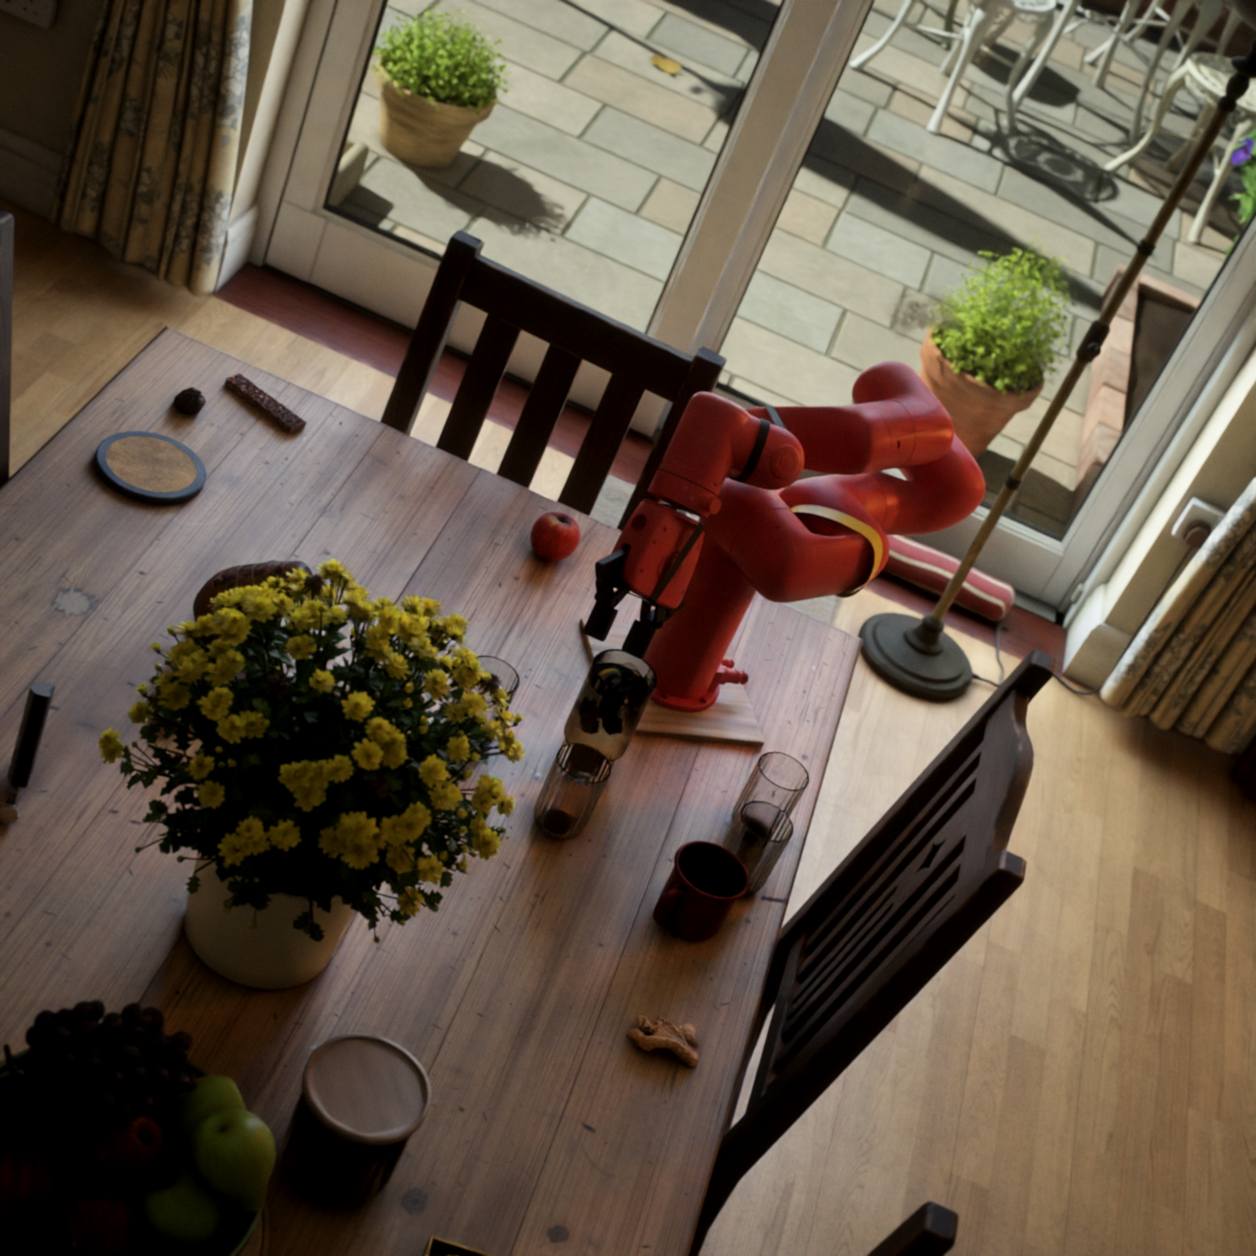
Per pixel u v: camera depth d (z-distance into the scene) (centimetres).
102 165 426.4
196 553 260.3
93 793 223.9
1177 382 434.0
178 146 420.6
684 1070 222.6
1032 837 402.6
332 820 189.1
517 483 307.3
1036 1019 363.4
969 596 451.1
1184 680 429.5
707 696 270.4
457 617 207.7
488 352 300.4
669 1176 211.0
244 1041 205.8
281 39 421.0
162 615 249.3
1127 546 449.7
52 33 428.6
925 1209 173.9
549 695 262.7
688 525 239.3
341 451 287.5
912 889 238.2
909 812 257.9
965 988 363.2
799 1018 251.7
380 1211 196.2
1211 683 428.5
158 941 211.6
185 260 433.4
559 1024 221.5
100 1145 171.7
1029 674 243.2
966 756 251.4
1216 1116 360.2
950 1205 324.1
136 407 279.2
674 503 240.3
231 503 270.4
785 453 241.3
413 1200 198.4
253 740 206.3
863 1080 338.1
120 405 278.3
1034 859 397.6
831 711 280.4
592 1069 218.3
